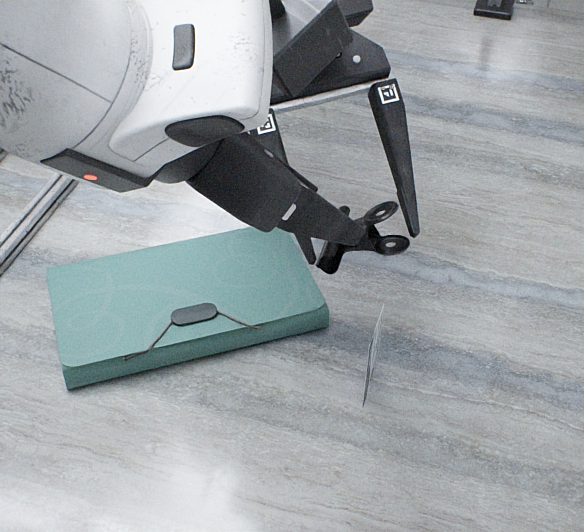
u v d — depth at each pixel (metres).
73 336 0.770
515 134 1.078
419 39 1.264
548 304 0.850
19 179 0.993
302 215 0.468
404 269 0.886
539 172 1.017
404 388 0.767
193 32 0.344
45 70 0.310
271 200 0.424
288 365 0.786
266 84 0.342
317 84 0.598
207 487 0.688
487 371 0.783
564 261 0.898
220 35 0.341
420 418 0.742
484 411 0.749
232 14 0.342
